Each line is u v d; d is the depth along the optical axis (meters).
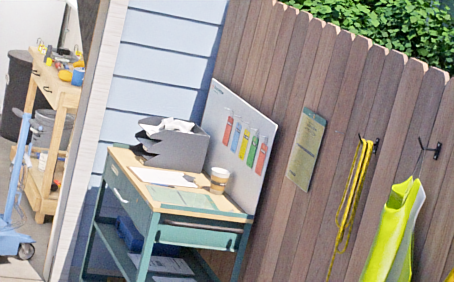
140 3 5.277
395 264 3.509
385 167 3.735
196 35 5.428
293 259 4.310
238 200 4.815
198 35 5.432
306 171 4.288
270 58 4.821
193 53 5.445
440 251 3.348
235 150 4.930
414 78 3.640
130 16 5.287
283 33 4.727
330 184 4.104
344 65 4.138
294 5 8.053
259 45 4.965
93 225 5.379
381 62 3.871
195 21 5.409
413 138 3.592
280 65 4.707
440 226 3.368
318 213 4.163
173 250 5.153
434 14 9.683
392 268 3.514
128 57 5.344
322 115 4.253
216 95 5.270
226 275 4.936
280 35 4.754
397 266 3.504
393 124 3.726
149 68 5.395
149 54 5.378
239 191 4.819
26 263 5.822
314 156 4.241
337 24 7.563
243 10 5.218
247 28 5.136
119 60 5.331
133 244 5.075
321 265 4.078
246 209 4.715
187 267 5.017
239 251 4.662
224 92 5.174
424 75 3.584
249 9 5.148
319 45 4.370
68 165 5.537
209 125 5.301
